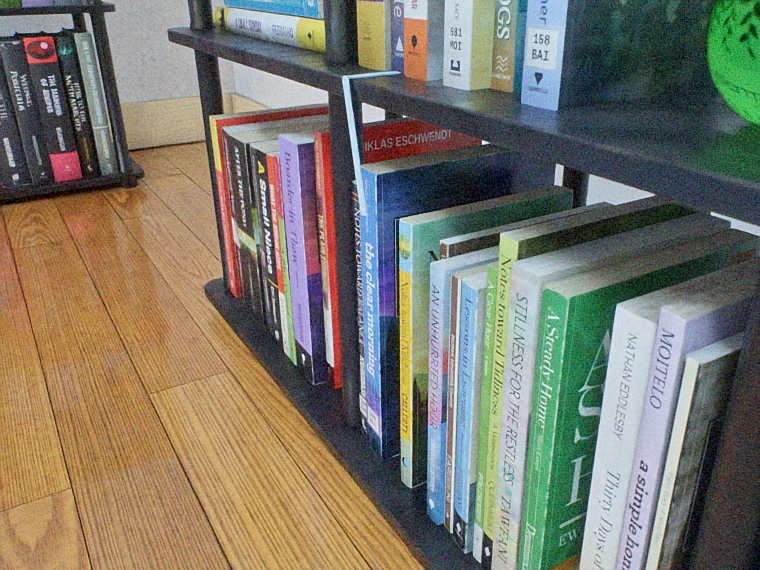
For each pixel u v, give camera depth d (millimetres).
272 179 598
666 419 271
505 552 398
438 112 318
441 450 443
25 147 1195
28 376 704
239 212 707
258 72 1497
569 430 343
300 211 557
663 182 219
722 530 259
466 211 435
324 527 509
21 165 1204
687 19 313
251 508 528
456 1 334
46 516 524
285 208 587
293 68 449
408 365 459
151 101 1548
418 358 458
